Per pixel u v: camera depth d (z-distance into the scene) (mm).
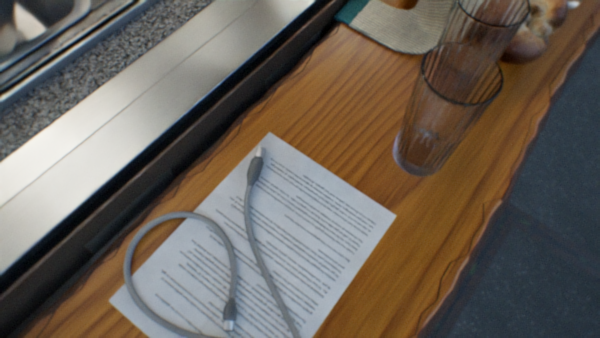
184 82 525
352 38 598
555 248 1463
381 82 564
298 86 555
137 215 507
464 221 477
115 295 425
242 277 438
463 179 501
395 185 494
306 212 474
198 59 543
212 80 529
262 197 480
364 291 437
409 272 448
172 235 456
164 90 519
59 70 526
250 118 529
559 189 1569
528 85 571
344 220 471
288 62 596
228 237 457
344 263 449
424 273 448
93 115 500
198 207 472
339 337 415
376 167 504
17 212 440
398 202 484
